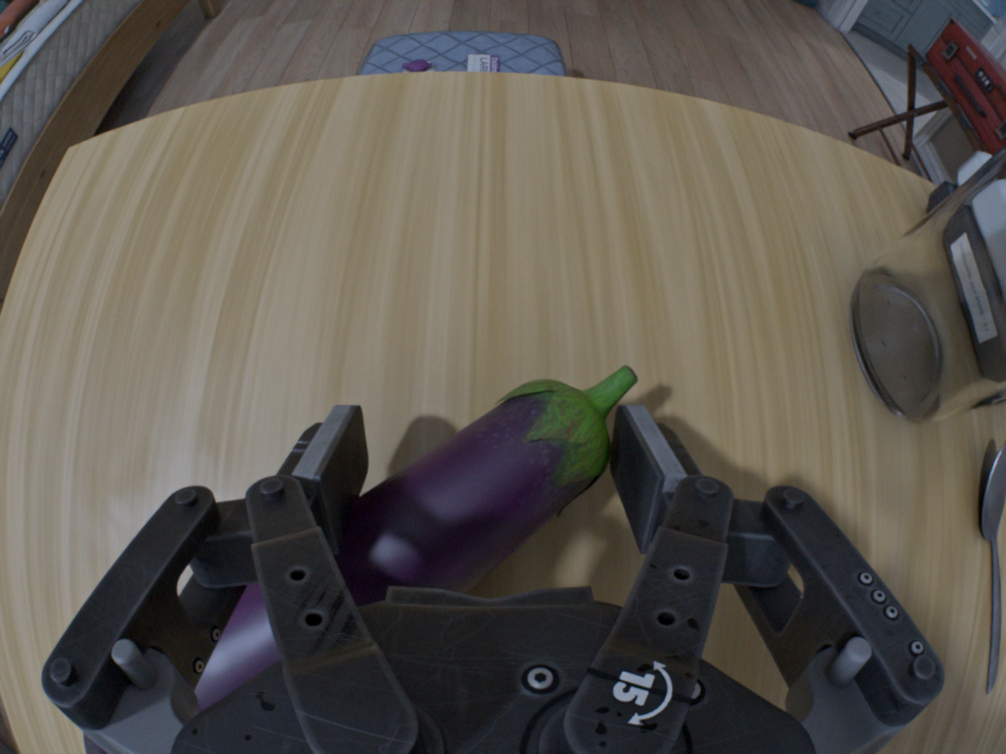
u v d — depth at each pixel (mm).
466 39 929
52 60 574
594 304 166
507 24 1246
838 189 194
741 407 159
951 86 670
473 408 154
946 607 136
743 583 86
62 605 120
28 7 531
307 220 171
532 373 158
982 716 110
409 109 189
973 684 120
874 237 187
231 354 155
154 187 175
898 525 148
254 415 150
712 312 168
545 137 187
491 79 197
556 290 167
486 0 1292
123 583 55
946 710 118
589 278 169
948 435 160
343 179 177
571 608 63
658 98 200
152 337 155
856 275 179
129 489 139
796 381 163
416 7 1269
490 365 158
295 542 65
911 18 1224
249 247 167
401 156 181
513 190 178
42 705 99
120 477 140
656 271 171
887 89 1413
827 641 57
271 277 164
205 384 152
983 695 116
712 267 174
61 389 146
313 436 115
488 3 1286
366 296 163
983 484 154
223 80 1158
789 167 194
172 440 145
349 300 162
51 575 123
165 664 50
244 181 176
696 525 78
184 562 67
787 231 182
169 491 140
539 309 165
